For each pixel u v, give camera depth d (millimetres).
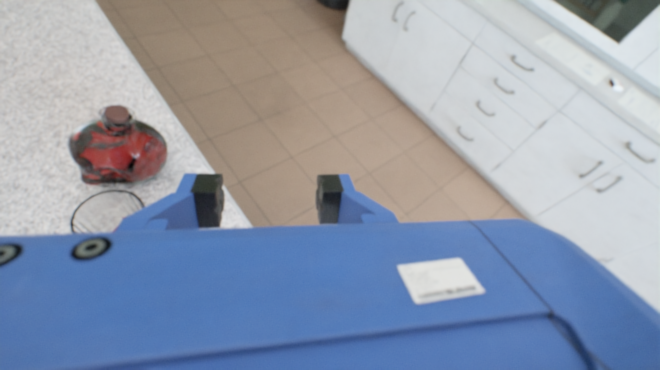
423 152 1887
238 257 80
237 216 464
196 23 2047
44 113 482
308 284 76
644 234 1338
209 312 67
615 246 1447
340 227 97
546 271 91
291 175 1573
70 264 72
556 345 73
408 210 1625
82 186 435
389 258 87
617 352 69
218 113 1680
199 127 1601
